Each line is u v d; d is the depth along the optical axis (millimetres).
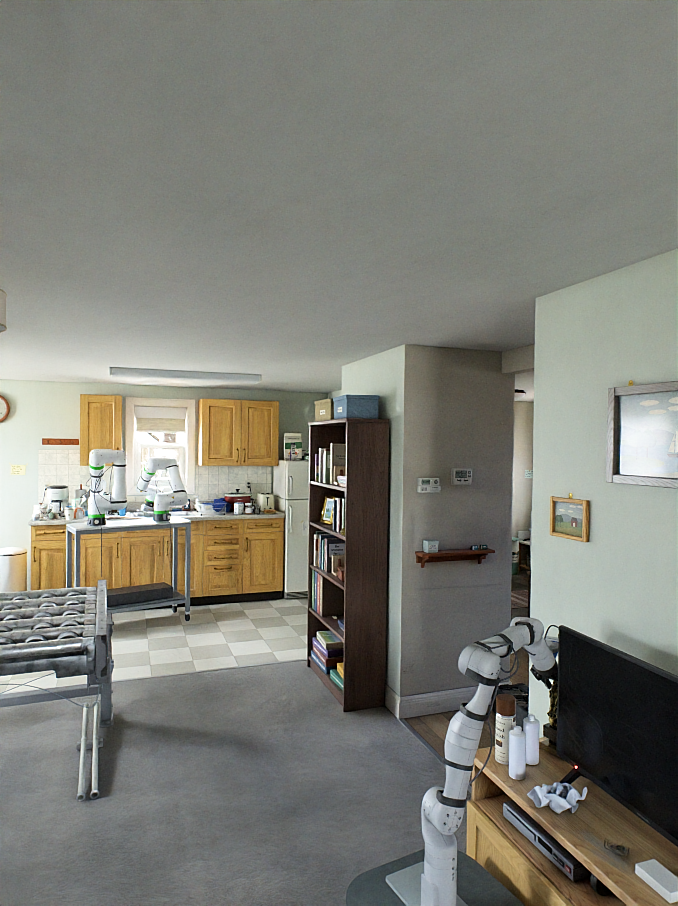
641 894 1428
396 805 2700
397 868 1871
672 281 1798
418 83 985
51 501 5715
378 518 3682
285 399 6784
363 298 2438
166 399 6330
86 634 2754
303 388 6420
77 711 3602
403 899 1733
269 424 6404
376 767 3016
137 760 3056
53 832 2486
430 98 1027
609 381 2030
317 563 4284
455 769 1657
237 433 6286
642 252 1823
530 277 2107
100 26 859
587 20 835
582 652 1855
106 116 1096
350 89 1004
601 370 2065
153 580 5766
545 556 2335
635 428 1917
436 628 3640
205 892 2164
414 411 3562
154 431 6329
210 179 1353
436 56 916
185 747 3192
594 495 2093
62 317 2883
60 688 3375
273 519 6145
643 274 1899
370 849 2405
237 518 5987
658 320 1844
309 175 1327
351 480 3618
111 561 5635
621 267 1977
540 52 904
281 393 6767
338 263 1970
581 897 1630
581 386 2156
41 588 5439
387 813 2641
